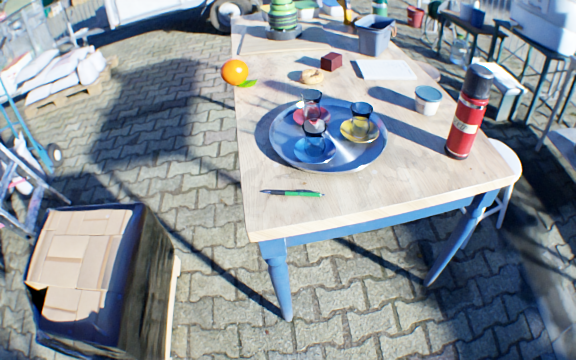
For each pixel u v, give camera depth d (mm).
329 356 1106
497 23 1987
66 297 840
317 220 662
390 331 1153
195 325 1228
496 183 707
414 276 1323
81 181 1932
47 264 930
